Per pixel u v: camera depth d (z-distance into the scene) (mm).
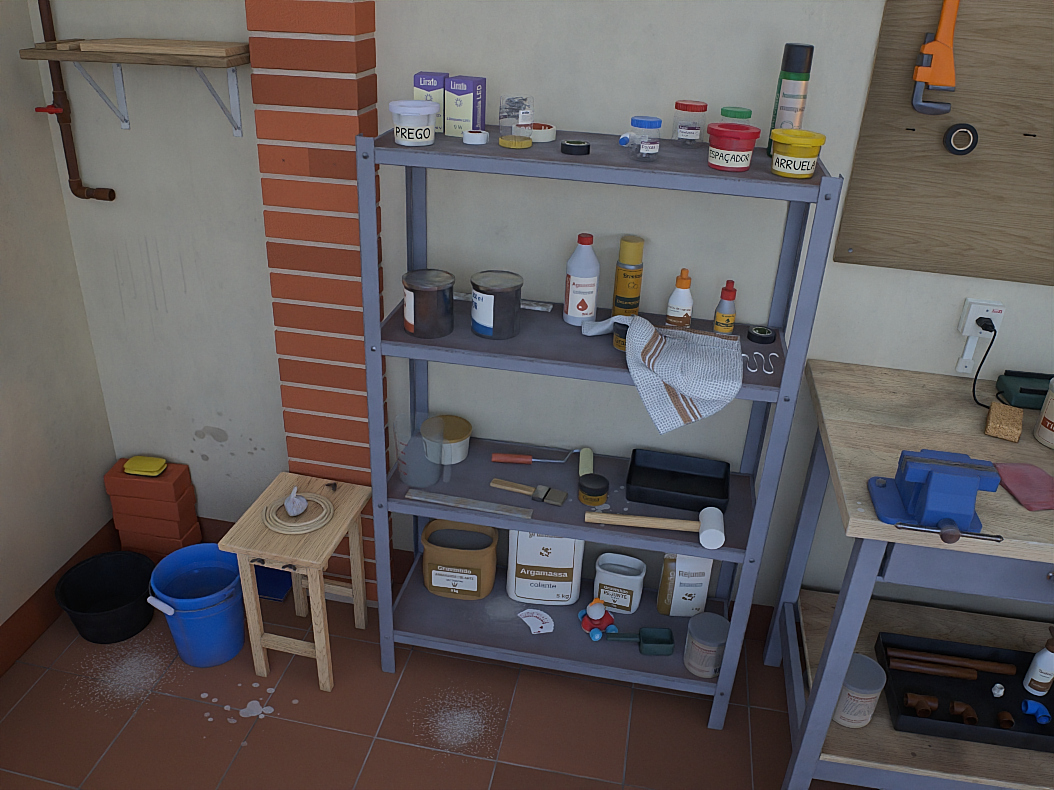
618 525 1876
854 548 1496
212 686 2099
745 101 1714
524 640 2108
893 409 1723
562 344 1769
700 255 1877
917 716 1794
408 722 2033
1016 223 1703
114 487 2358
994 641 2013
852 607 1518
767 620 2297
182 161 2005
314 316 1992
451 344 1744
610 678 2041
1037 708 1786
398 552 2430
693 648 2000
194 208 2056
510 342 1766
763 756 1984
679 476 2062
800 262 1842
